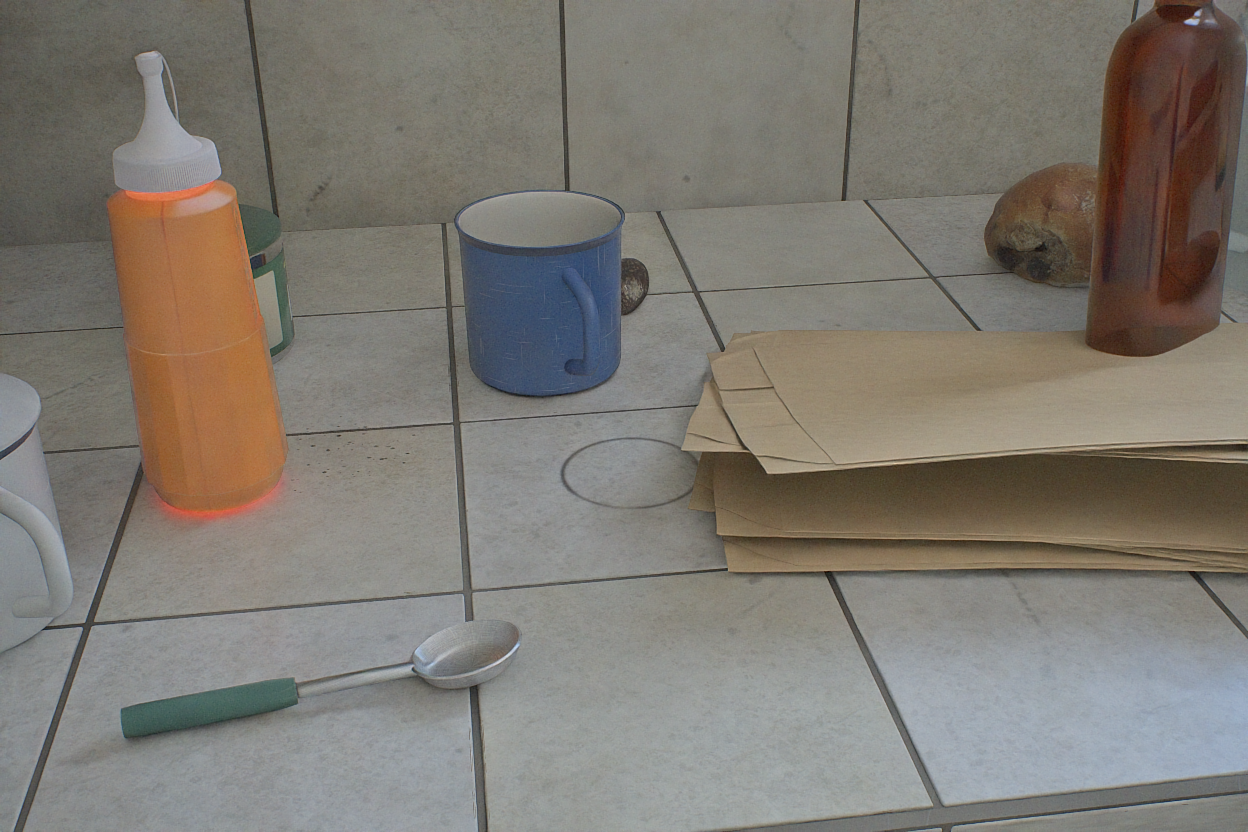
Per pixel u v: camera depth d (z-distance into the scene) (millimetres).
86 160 906
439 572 577
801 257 889
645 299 830
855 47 943
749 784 465
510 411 704
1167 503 600
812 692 507
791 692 507
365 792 463
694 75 936
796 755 477
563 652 528
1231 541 568
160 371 580
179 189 553
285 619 548
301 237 928
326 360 759
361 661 525
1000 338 733
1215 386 646
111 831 448
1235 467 635
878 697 504
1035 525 578
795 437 591
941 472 630
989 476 626
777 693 506
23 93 881
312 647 532
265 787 465
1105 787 463
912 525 579
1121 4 955
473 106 925
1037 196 840
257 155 920
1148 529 576
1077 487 615
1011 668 518
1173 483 620
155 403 588
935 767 471
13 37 864
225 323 579
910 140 980
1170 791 460
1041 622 544
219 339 579
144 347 578
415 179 943
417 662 510
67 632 542
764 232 930
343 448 671
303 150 923
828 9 928
